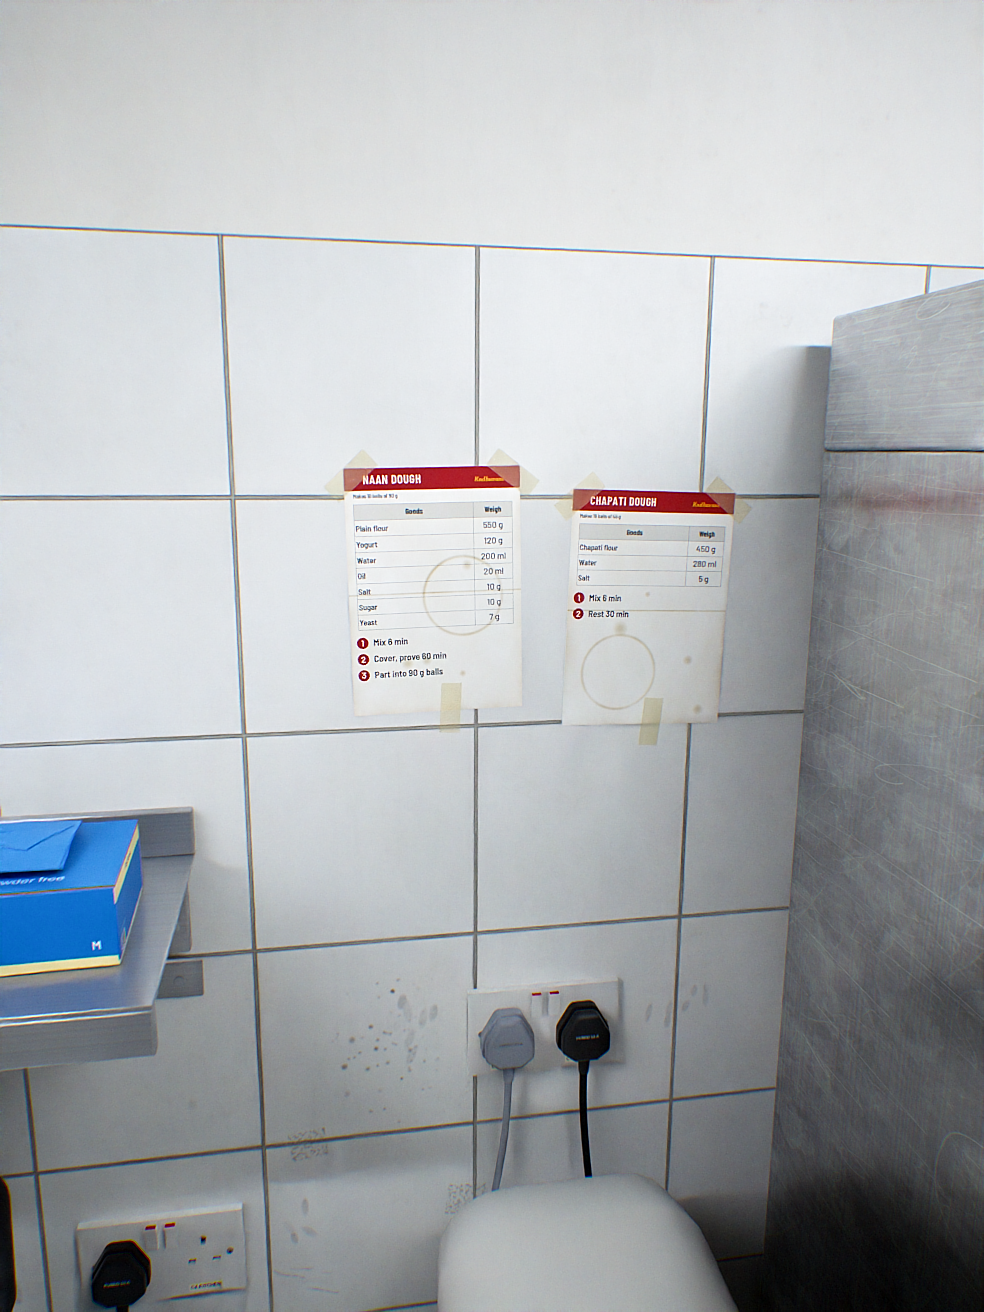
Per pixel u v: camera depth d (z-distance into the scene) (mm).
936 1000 714
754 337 850
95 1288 888
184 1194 921
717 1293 774
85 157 732
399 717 863
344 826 875
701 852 944
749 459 871
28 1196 893
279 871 872
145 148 738
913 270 863
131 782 833
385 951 906
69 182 734
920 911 730
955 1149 698
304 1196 944
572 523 854
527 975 938
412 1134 951
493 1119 964
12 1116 875
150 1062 888
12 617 789
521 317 811
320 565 824
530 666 875
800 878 911
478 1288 776
